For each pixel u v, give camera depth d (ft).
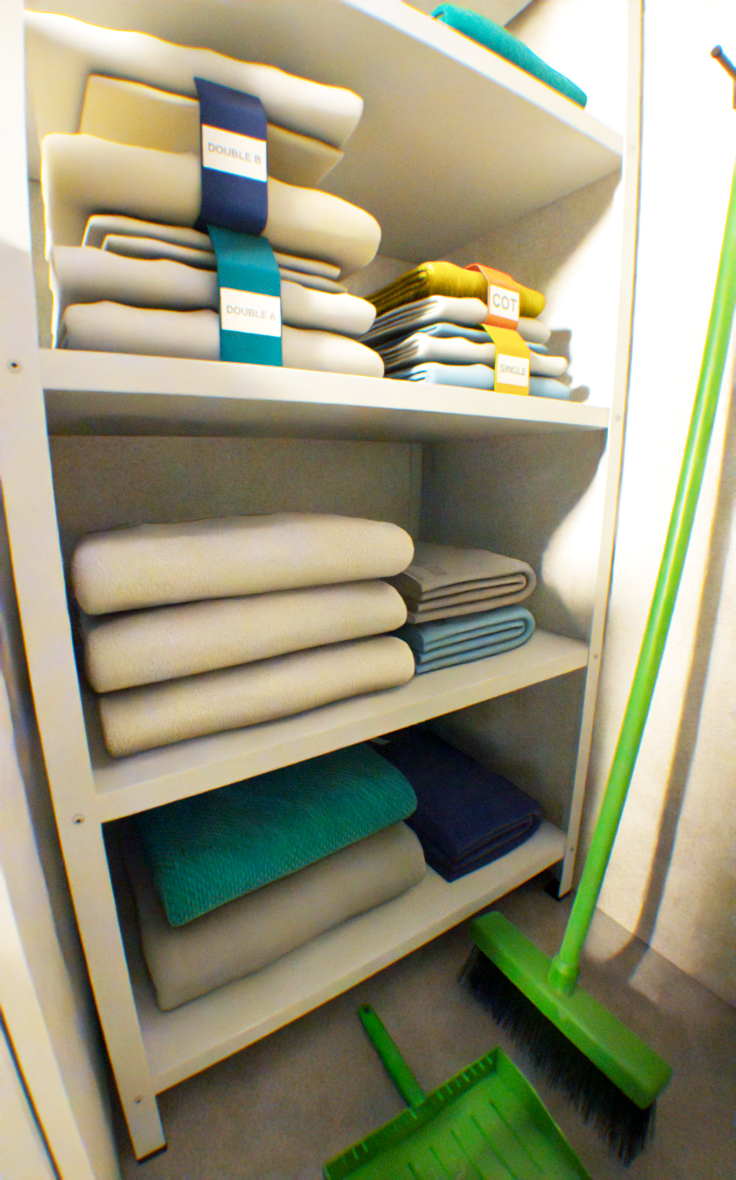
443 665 2.203
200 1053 1.673
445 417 1.861
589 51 2.130
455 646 2.249
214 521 1.925
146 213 1.335
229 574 1.511
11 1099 0.861
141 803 1.404
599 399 2.385
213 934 1.822
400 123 1.809
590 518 2.512
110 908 1.394
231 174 1.343
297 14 1.309
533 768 3.027
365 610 1.805
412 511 3.530
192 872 1.751
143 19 1.295
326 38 1.401
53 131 1.451
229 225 1.417
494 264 2.805
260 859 1.871
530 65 1.800
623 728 1.814
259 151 1.364
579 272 2.374
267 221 1.465
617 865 2.589
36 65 1.177
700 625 2.116
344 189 2.278
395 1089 1.871
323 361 1.625
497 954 2.107
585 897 1.863
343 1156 1.544
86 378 1.145
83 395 1.216
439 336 1.982
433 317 1.926
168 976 1.716
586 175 2.124
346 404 1.517
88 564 1.323
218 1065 1.955
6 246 1.002
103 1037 2.045
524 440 2.800
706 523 2.047
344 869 2.125
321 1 1.267
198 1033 1.740
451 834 2.481
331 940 2.139
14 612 1.650
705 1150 1.600
